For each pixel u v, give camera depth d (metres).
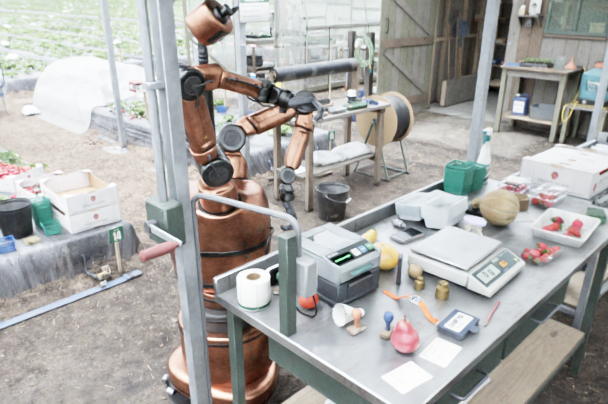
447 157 5.963
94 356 2.723
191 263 1.597
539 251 1.874
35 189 3.903
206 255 1.899
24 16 28.893
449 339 1.442
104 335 2.889
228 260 1.914
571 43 6.548
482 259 1.738
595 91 6.182
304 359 1.411
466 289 1.683
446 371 1.321
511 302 1.613
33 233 3.385
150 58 1.328
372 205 4.633
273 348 1.632
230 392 2.105
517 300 1.624
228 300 1.621
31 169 4.185
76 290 3.277
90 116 6.975
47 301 3.165
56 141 6.542
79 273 3.331
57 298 3.200
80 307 3.142
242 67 4.276
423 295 1.649
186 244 1.563
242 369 1.784
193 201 1.536
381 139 4.922
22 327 2.954
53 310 3.112
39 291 3.164
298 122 2.111
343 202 4.241
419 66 7.827
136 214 4.421
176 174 1.469
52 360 2.692
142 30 1.298
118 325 2.974
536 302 1.619
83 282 3.323
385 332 1.443
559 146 2.887
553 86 6.839
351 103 4.669
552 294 1.714
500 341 1.479
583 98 6.309
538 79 6.949
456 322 1.482
